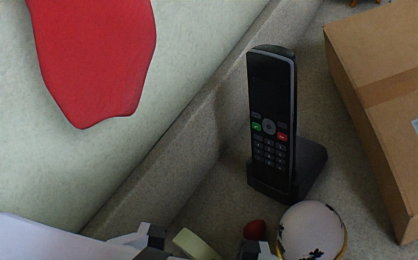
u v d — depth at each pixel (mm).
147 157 408
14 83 293
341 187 386
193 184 452
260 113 377
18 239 131
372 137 355
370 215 344
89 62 244
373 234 326
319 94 501
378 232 325
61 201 340
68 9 227
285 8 548
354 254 319
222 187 448
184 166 433
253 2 520
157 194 407
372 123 346
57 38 229
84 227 361
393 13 446
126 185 387
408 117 331
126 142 390
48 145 323
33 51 302
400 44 404
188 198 450
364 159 400
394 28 427
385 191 336
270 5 539
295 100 350
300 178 383
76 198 352
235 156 477
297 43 596
